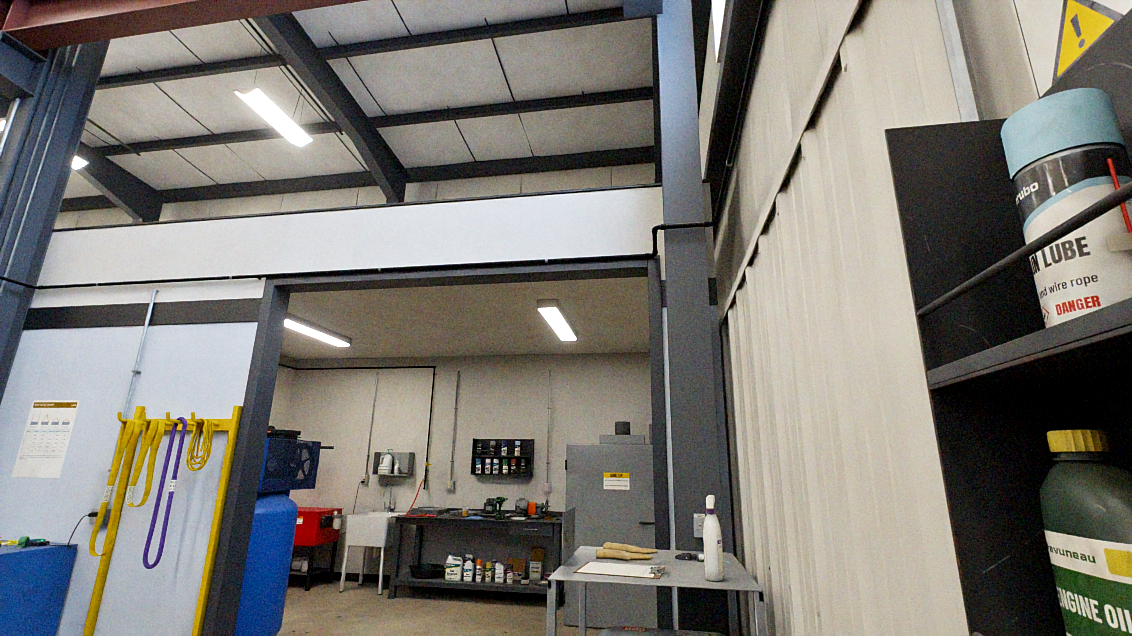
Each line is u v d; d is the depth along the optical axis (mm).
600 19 7323
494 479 6758
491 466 6807
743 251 3055
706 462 2609
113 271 4138
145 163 11082
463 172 10699
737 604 2881
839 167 1115
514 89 8872
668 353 3170
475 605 5686
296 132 8379
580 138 9911
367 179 11083
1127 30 413
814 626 1407
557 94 8958
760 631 1669
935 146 544
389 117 9571
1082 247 364
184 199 11996
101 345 3966
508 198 3676
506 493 6684
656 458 3023
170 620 3298
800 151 1401
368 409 7329
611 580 1808
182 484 3535
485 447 6887
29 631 3248
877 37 912
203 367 3753
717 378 3097
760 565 2123
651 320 3244
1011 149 416
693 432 2658
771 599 1962
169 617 3304
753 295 2109
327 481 7154
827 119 1181
